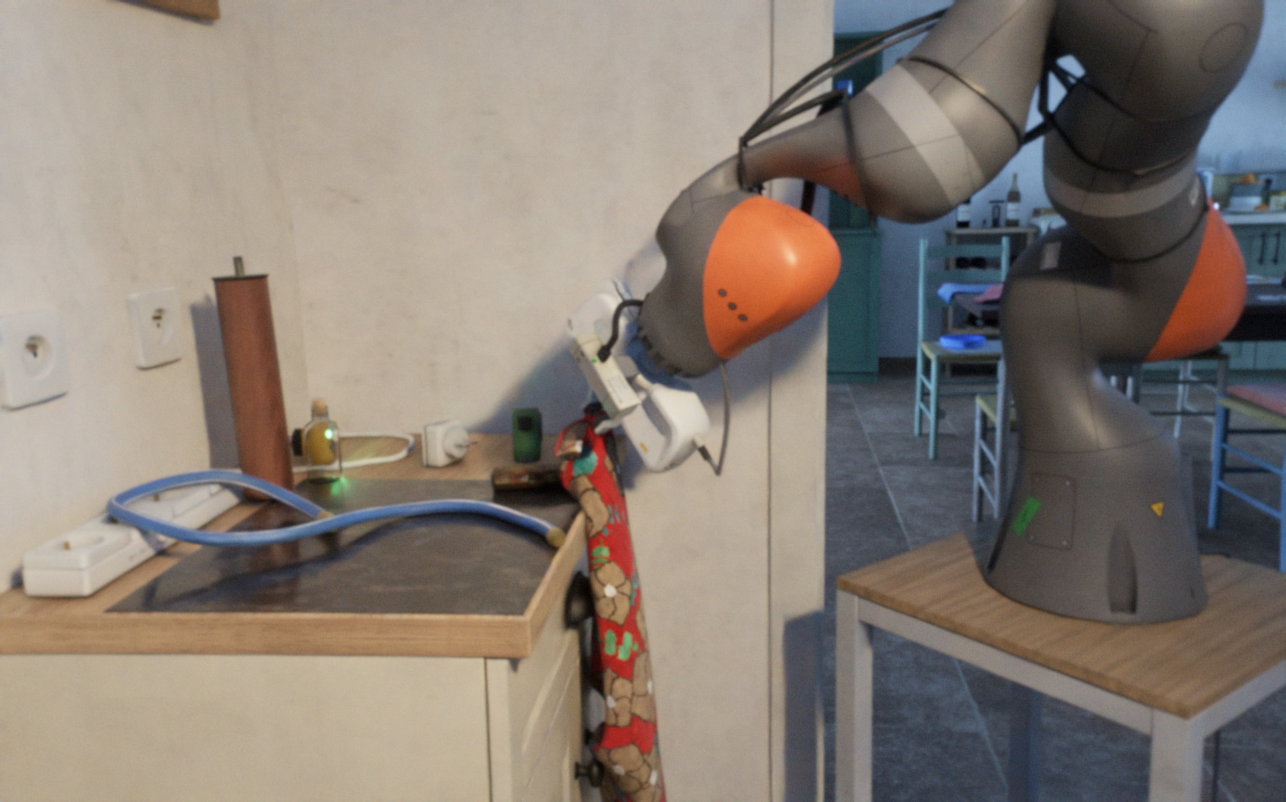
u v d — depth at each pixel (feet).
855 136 3.056
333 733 3.048
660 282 3.403
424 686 2.991
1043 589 4.108
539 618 3.055
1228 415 11.748
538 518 3.754
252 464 4.006
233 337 3.926
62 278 3.505
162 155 4.063
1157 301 3.789
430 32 4.882
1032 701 5.391
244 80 4.688
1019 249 20.705
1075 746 7.626
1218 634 3.915
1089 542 4.036
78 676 3.091
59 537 3.303
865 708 4.545
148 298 3.897
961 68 2.992
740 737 5.415
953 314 21.322
